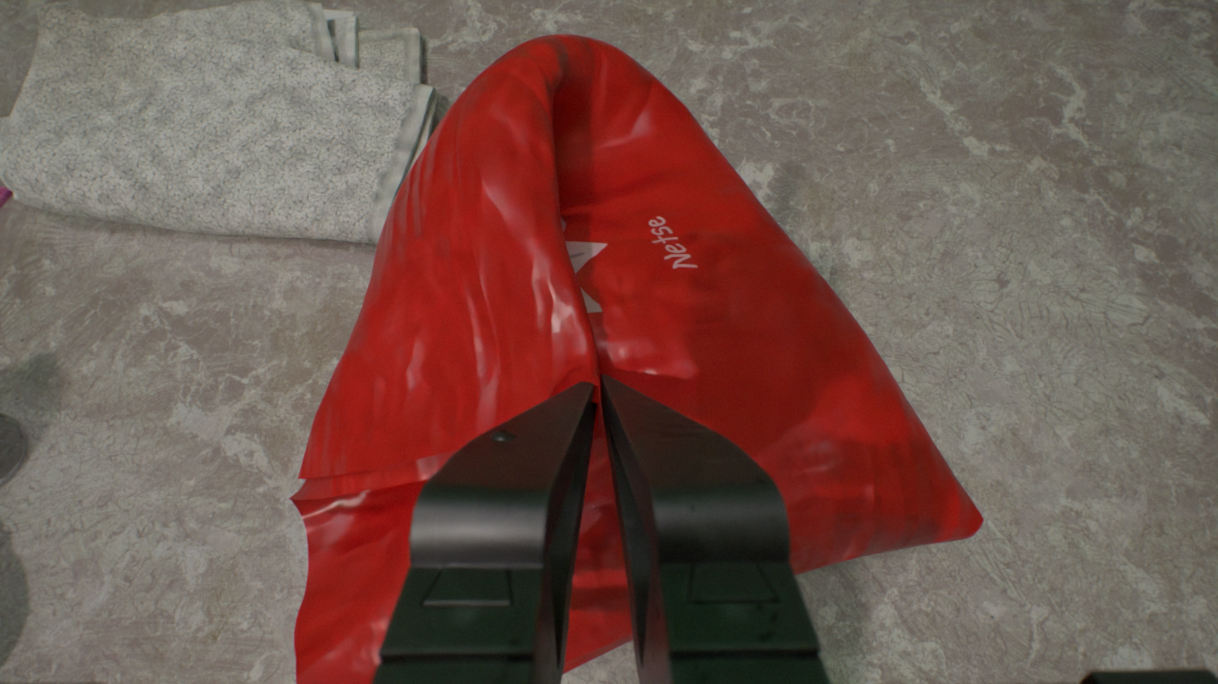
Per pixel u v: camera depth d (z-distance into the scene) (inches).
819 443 6.55
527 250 5.68
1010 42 11.29
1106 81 10.89
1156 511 8.18
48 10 9.68
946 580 7.93
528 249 5.67
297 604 8.02
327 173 9.52
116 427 8.98
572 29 11.68
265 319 9.57
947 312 9.32
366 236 9.50
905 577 7.96
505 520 2.74
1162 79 10.88
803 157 10.45
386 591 6.78
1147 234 9.73
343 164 9.62
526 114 6.23
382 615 6.66
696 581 2.68
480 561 2.75
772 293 7.07
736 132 10.68
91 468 8.76
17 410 9.11
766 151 10.51
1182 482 8.31
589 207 7.79
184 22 10.66
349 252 9.98
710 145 8.73
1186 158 10.25
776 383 6.60
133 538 8.38
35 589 8.17
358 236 9.51
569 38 7.65
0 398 9.19
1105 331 9.14
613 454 4.83
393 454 6.18
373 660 6.49
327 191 9.42
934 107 10.77
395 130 10.09
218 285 9.81
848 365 6.95
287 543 8.31
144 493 8.61
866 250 9.75
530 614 2.52
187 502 8.55
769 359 6.66
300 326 9.51
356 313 9.57
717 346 6.47
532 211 5.72
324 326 9.50
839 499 6.60
